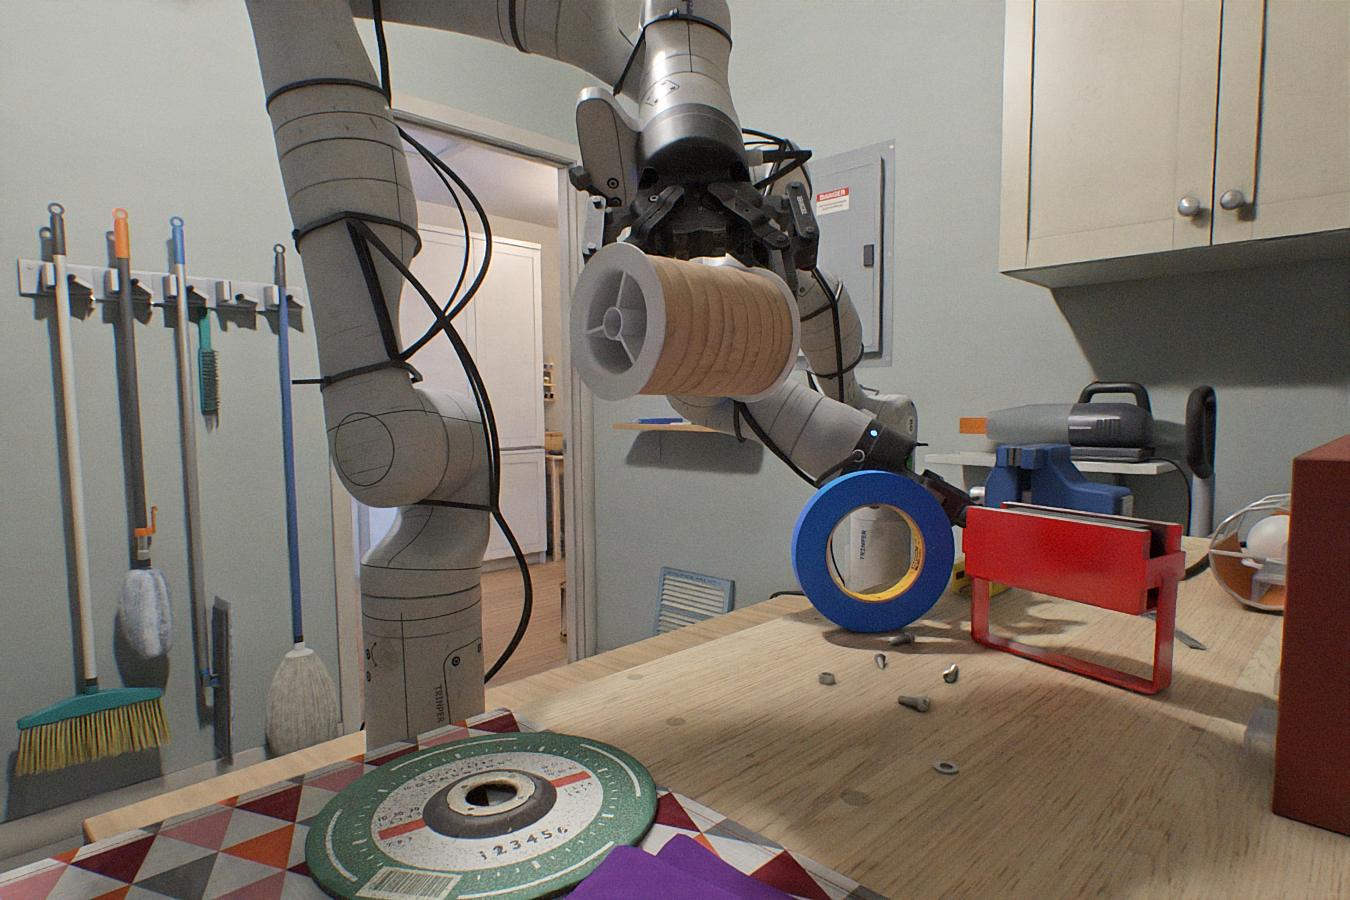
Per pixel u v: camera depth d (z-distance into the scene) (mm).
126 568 1979
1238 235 1300
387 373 546
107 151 1903
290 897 282
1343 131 1203
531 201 4990
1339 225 1208
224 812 342
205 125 2050
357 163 553
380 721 583
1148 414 1577
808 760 389
